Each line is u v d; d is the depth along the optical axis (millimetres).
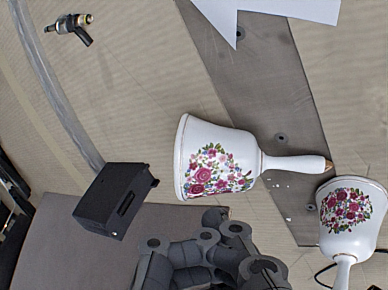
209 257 138
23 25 236
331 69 214
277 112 255
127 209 307
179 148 218
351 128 244
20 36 242
